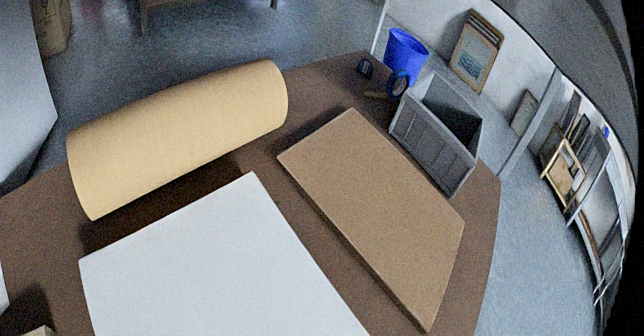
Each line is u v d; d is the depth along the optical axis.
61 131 0.730
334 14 2.084
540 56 1.218
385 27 2.252
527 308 0.502
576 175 0.928
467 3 1.799
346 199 0.549
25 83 0.517
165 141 0.423
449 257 0.472
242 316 0.336
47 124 0.676
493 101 1.842
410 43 1.265
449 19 2.041
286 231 0.448
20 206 0.352
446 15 2.056
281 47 1.413
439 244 0.496
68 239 0.364
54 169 0.450
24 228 0.328
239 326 0.325
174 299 0.329
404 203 0.567
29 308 0.237
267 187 0.562
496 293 0.578
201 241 0.404
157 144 0.414
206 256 0.389
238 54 1.276
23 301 0.237
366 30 1.999
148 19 1.446
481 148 1.212
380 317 0.397
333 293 0.381
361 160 0.639
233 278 0.374
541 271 0.618
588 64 0.096
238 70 0.547
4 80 0.401
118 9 1.540
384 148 0.690
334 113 0.788
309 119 0.744
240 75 0.536
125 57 1.115
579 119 0.867
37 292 0.267
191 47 1.256
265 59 0.603
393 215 0.538
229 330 0.318
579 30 0.078
